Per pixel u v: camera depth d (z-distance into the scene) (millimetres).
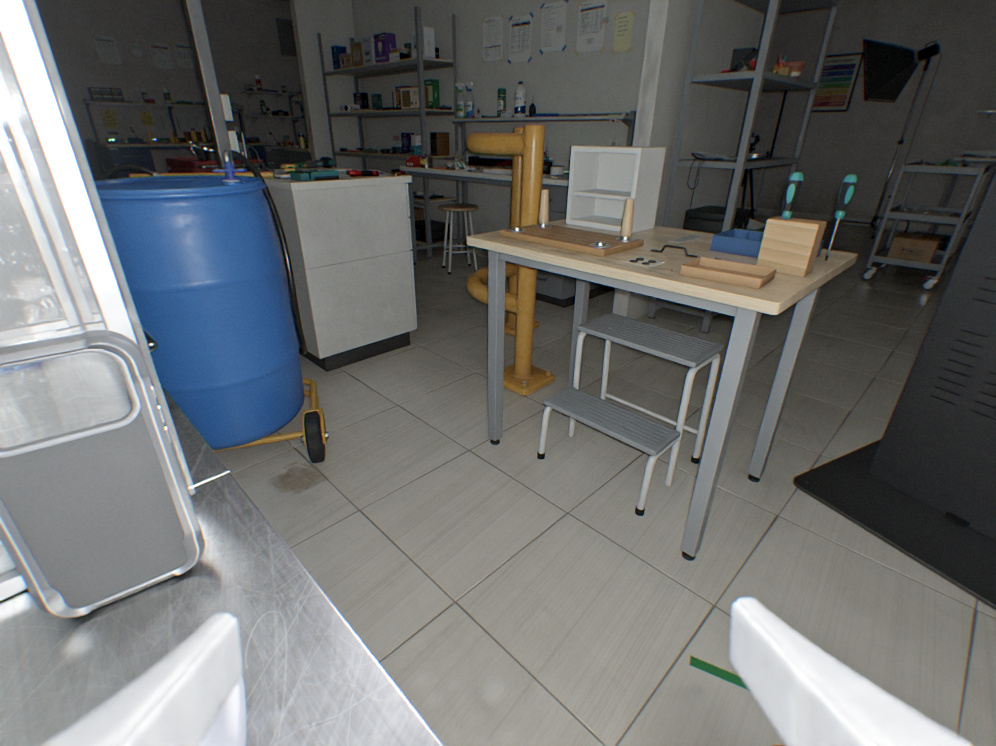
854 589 1250
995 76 5094
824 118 6202
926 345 1440
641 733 946
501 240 1450
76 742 65
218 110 2376
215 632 90
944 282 3876
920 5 5321
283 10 6973
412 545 1373
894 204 5969
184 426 454
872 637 1131
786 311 3215
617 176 1695
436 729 950
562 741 933
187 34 6315
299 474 1652
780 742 934
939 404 1439
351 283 2294
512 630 1141
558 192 2936
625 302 2940
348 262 2249
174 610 280
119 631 268
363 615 1174
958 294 1352
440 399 2125
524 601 1211
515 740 934
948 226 5687
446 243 4086
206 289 1400
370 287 2373
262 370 1590
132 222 1287
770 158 2839
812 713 73
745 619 92
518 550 1361
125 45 5940
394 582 1260
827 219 6488
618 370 2396
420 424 1942
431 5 4110
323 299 2221
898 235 3769
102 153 5937
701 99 2776
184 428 451
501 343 1647
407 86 4440
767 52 2240
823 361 2508
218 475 391
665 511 1504
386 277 2419
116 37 5862
